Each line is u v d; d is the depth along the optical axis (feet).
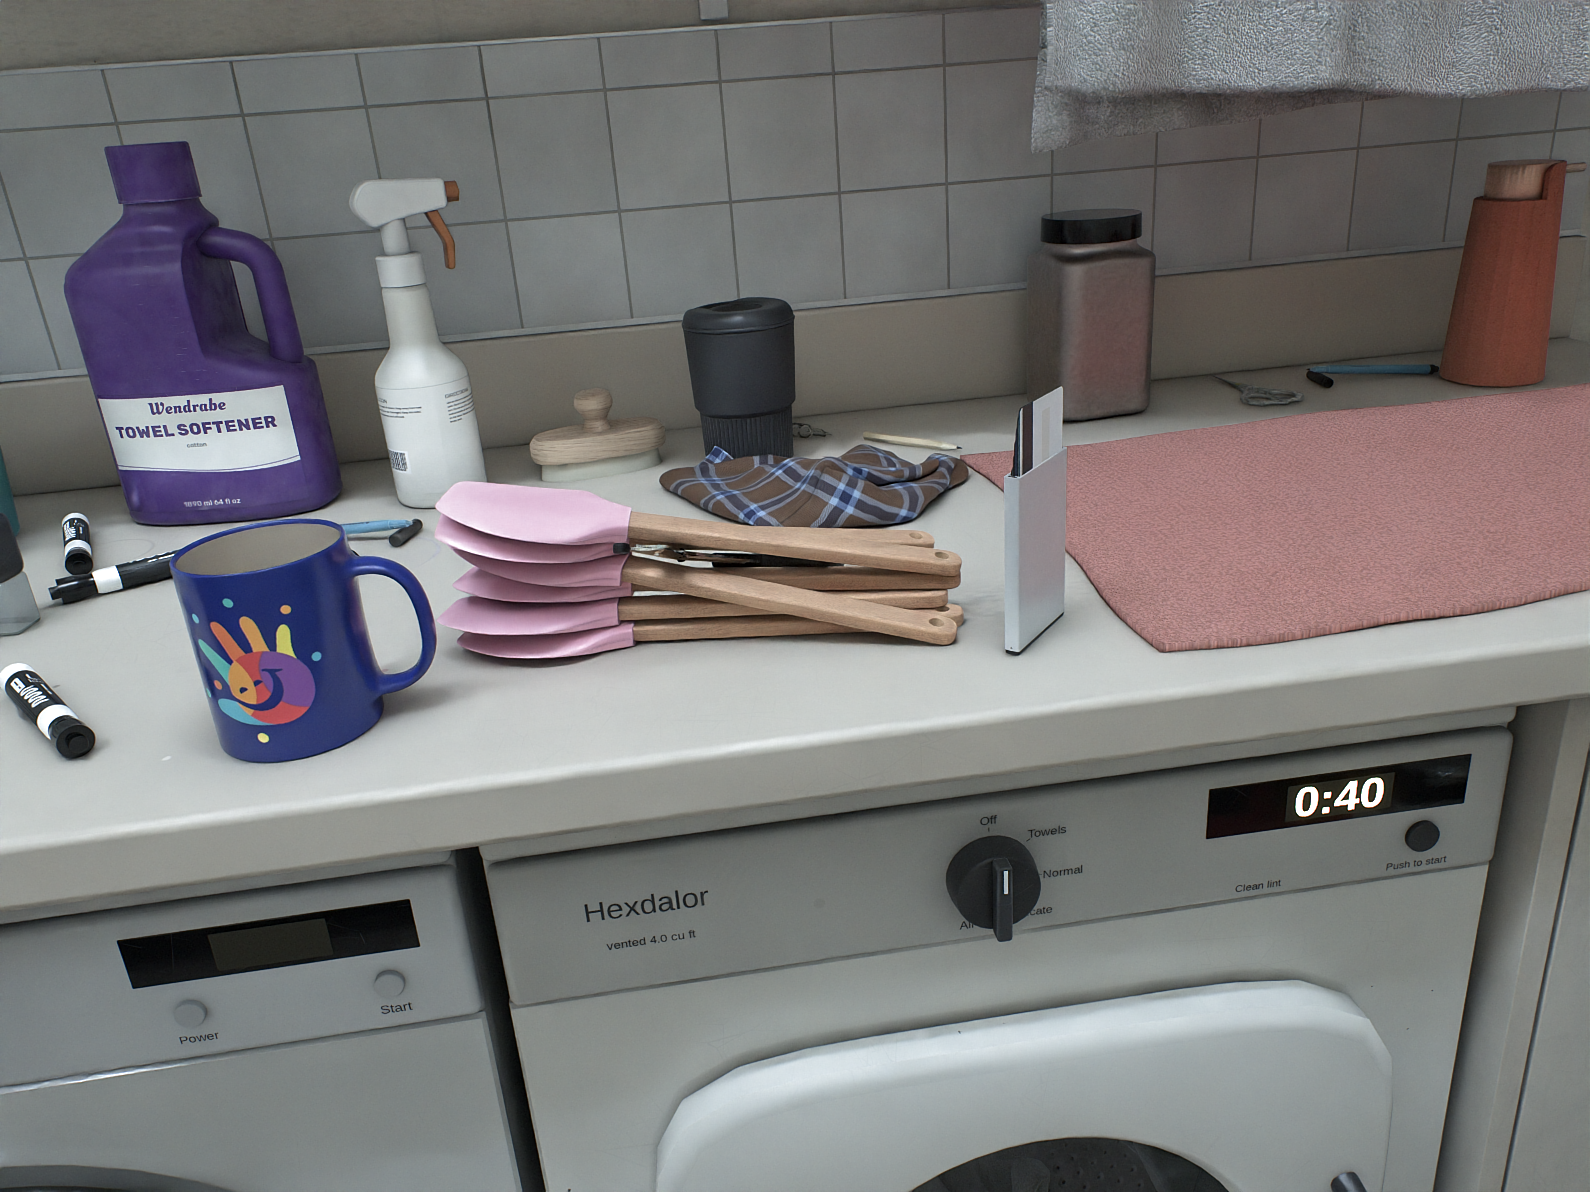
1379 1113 2.493
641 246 3.605
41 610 2.697
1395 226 3.907
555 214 3.539
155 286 2.960
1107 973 2.429
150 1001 2.150
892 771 1.974
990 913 2.227
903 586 2.288
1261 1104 2.438
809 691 2.079
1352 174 3.825
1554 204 3.408
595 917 2.188
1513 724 2.393
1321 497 2.769
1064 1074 2.335
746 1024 2.350
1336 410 3.411
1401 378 3.752
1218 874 2.350
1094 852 2.290
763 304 3.252
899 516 2.814
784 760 1.939
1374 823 2.357
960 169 3.652
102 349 3.026
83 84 3.257
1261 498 2.791
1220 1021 2.368
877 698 2.038
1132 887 2.333
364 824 1.876
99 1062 2.181
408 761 1.950
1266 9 2.672
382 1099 2.314
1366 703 2.055
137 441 3.109
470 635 2.315
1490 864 2.513
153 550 3.034
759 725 1.979
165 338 3.007
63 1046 2.159
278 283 3.089
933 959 2.355
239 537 2.069
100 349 3.028
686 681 2.147
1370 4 2.706
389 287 3.038
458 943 2.196
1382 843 2.378
